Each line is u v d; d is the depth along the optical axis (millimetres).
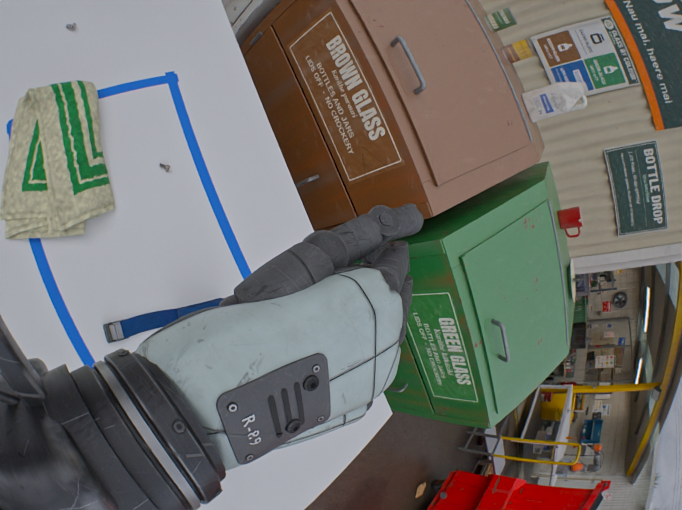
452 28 684
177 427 64
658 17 538
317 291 109
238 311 95
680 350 2483
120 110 381
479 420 931
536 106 848
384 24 626
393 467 1909
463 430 2689
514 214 813
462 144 726
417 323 921
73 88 289
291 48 739
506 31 1254
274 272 110
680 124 772
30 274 274
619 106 1030
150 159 421
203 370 78
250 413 83
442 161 712
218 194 504
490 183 773
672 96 738
